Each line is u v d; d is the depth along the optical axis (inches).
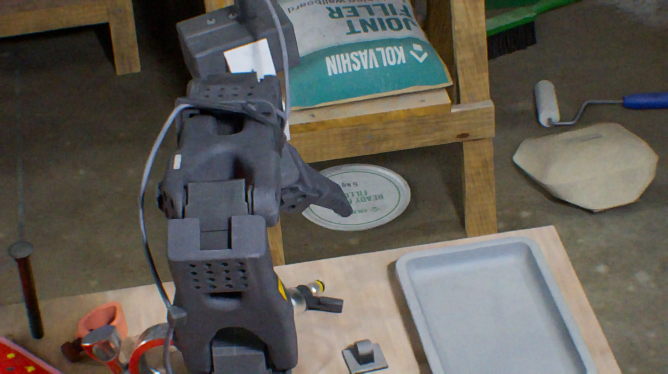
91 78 121.02
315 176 43.34
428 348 45.20
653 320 95.77
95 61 122.95
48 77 121.51
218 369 38.04
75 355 46.33
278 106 39.50
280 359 37.73
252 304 35.43
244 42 42.23
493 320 46.91
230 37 42.35
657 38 121.25
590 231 102.96
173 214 34.94
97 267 102.79
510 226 103.84
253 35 42.26
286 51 40.49
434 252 48.60
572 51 120.34
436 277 48.60
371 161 110.42
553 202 105.62
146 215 106.92
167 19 127.39
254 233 33.95
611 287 98.44
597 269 99.89
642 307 96.77
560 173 103.45
